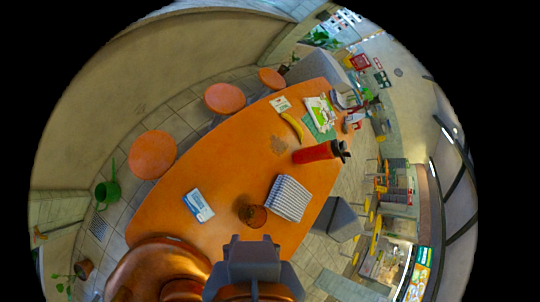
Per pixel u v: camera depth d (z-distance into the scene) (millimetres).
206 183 384
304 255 1813
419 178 2629
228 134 388
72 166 241
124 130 573
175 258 292
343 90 815
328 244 2125
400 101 1665
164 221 338
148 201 307
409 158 3141
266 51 770
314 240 1875
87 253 527
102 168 575
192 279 313
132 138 678
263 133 446
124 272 218
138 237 300
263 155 459
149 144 479
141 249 250
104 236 651
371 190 3378
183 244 336
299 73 826
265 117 438
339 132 711
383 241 3377
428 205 1975
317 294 2353
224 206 421
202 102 898
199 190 377
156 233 329
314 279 2117
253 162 445
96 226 597
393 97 1816
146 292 250
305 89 521
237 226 452
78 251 454
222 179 405
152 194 310
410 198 2647
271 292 60
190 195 350
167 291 240
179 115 836
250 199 460
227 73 911
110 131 436
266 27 344
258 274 68
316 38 647
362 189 2797
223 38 370
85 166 372
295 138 520
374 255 3407
